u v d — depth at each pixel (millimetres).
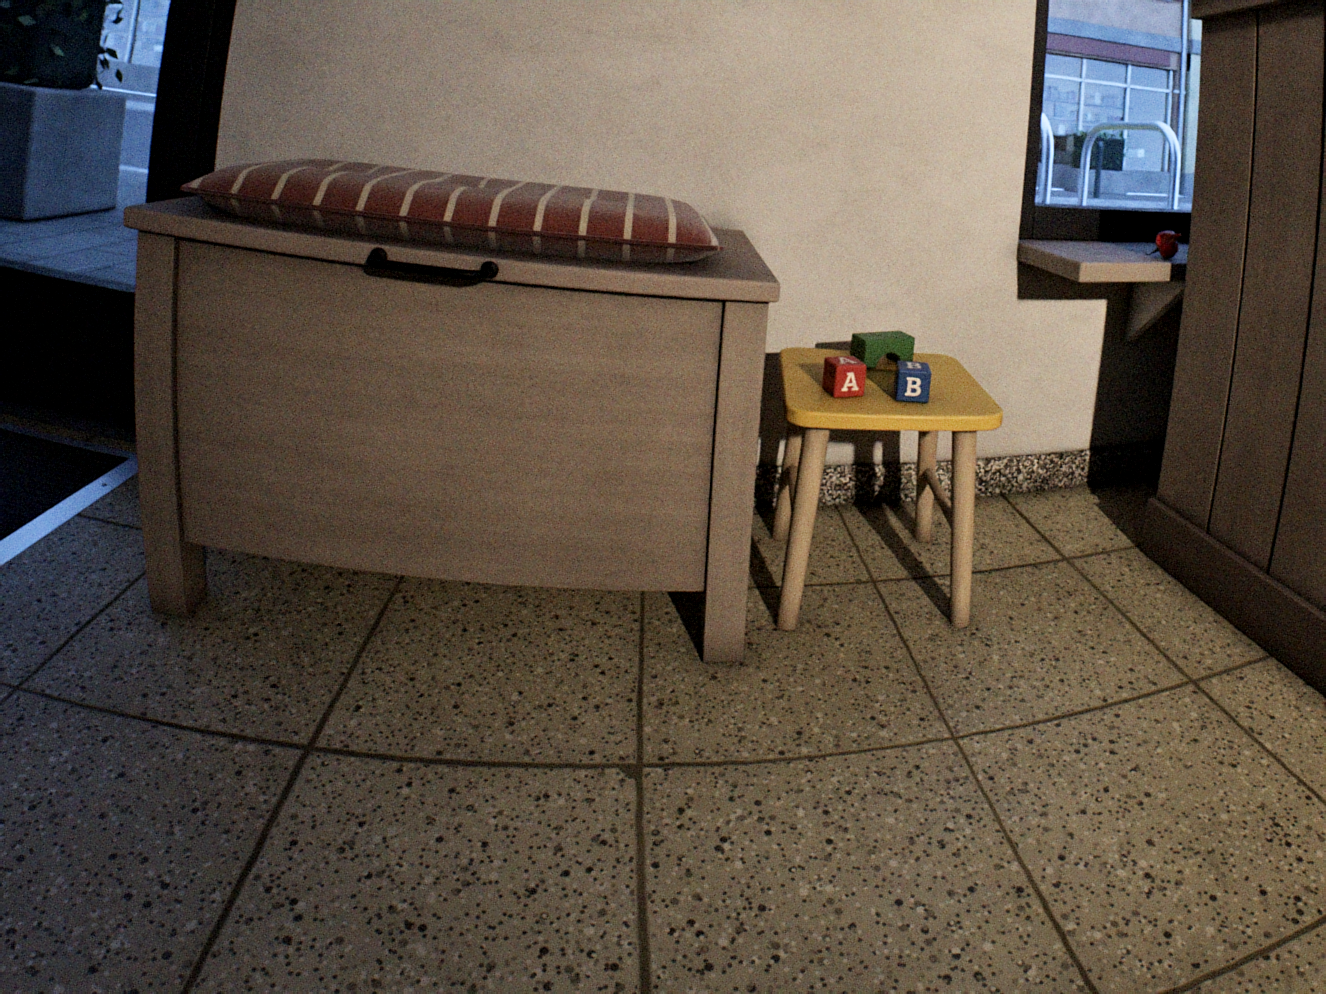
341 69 946
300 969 249
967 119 1200
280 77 919
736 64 1106
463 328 645
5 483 586
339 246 599
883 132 1160
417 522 612
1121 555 956
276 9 923
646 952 329
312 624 580
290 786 384
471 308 649
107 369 816
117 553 569
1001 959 343
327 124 935
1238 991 299
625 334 688
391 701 512
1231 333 904
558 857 394
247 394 577
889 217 1153
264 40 915
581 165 1034
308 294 605
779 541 954
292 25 928
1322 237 783
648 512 677
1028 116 1230
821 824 467
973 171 1197
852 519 1043
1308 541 706
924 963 341
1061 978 326
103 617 474
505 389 651
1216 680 659
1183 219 1375
